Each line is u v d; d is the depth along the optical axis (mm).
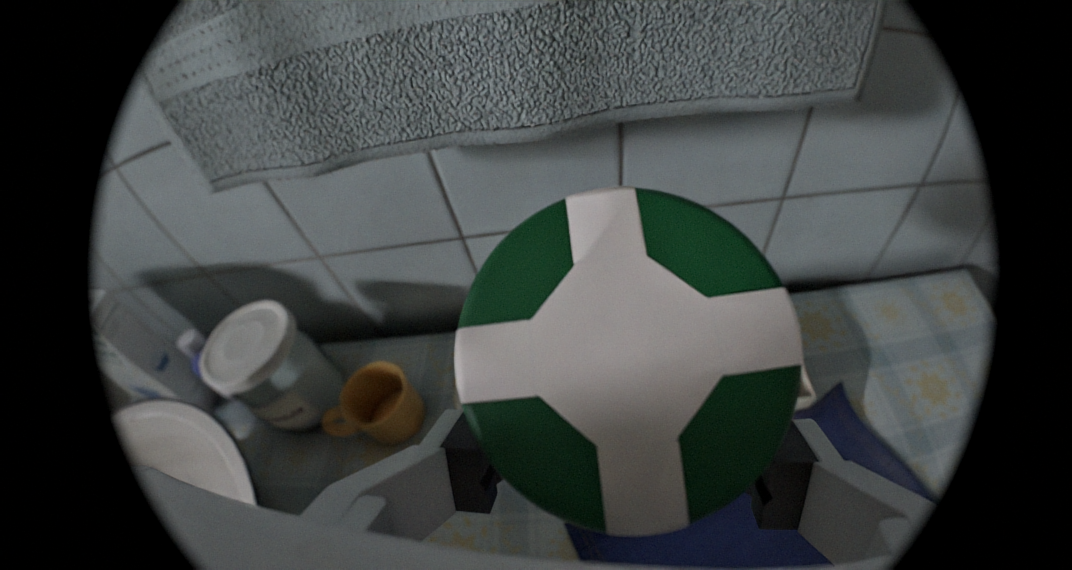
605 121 198
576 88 182
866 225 374
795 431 79
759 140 304
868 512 58
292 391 337
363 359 443
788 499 73
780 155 314
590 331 73
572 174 325
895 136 298
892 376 338
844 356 361
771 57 171
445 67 175
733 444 65
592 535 296
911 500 54
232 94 174
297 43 161
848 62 172
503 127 195
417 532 79
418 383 413
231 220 346
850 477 63
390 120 193
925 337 356
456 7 155
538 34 162
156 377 354
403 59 172
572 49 169
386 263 396
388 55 170
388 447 370
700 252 74
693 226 75
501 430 71
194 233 355
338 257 388
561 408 71
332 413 345
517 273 78
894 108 279
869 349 361
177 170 302
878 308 388
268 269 397
